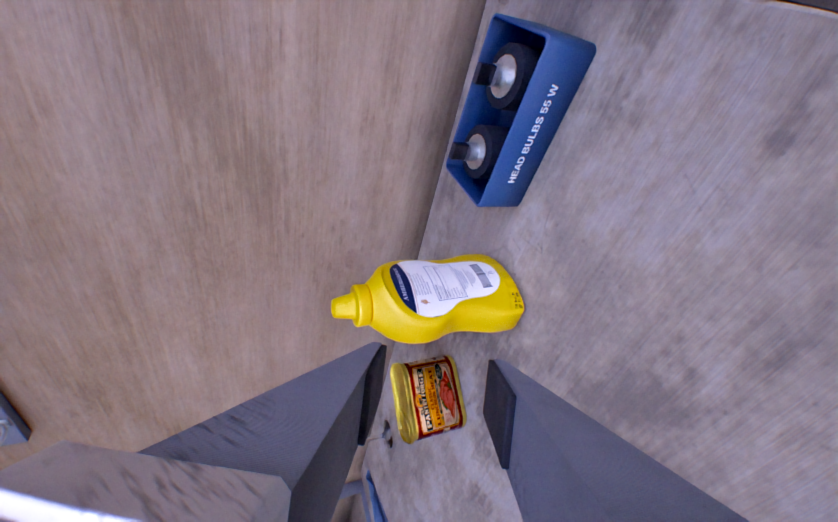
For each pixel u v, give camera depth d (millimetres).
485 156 338
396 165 488
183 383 603
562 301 319
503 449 93
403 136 466
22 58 303
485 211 418
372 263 584
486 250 420
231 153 407
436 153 498
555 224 321
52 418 553
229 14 333
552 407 84
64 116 337
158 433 659
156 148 379
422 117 459
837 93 161
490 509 444
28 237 389
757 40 188
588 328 295
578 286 302
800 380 179
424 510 637
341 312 321
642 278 252
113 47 320
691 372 227
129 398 582
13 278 409
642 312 253
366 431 96
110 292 460
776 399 189
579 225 297
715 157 209
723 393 211
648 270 247
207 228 451
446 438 543
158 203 413
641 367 256
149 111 358
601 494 51
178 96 358
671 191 231
